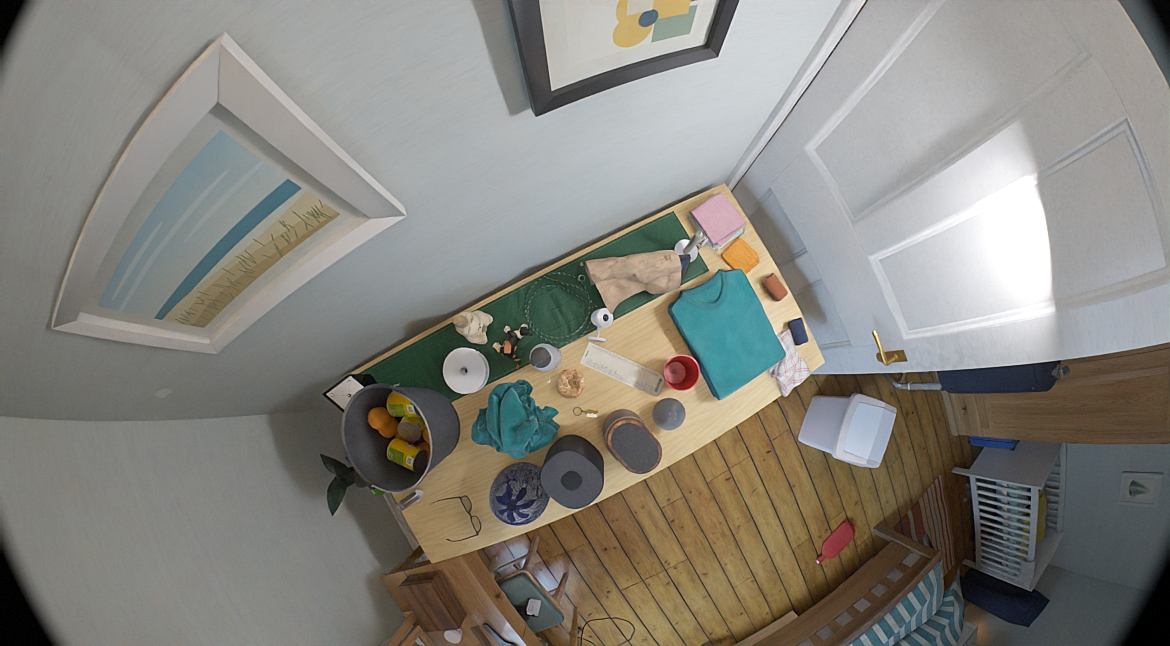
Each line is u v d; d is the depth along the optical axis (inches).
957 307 23.14
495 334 43.61
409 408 35.82
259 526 28.66
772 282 42.41
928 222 23.47
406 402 35.99
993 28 8.63
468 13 11.42
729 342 40.85
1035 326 13.73
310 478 43.94
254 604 19.73
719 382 39.78
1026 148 10.69
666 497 67.40
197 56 5.36
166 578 10.65
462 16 11.42
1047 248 11.55
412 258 28.30
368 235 20.05
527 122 20.37
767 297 44.12
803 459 68.08
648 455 33.80
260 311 19.01
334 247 18.92
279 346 27.21
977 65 11.82
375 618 36.44
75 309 5.09
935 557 38.98
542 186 28.69
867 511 64.12
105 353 9.34
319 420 53.90
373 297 30.47
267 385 32.84
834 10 18.66
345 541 42.80
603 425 40.25
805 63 25.49
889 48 18.54
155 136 5.46
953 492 62.45
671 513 66.64
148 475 15.59
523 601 47.57
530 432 36.42
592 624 61.07
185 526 17.36
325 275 22.81
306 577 30.60
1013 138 11.51
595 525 66.42
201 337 16.60
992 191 15.33
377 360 43.07
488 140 20.17
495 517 39.18
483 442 38.43
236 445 32.23
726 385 39.70
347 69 10.68
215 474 26.09
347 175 14.67
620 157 30.17
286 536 32.16
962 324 22.75
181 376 18.87
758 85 27.28
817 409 66.05
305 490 41.32
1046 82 6.65
